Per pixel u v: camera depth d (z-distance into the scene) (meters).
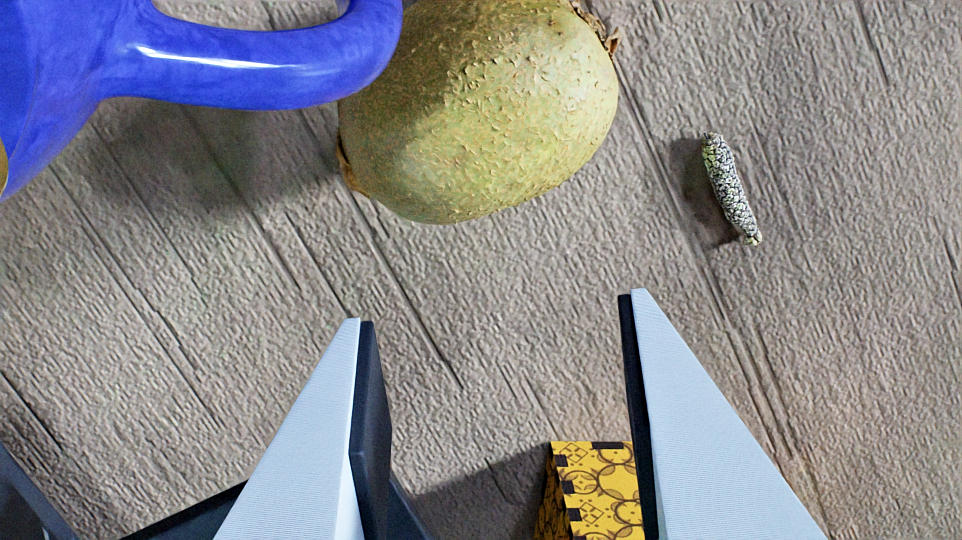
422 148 0.326
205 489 0.429
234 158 0.376
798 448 0.446
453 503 0.442
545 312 0.411
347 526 0.228
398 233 0.393
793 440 0.445
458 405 0.424
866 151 0.396
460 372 0.418
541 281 0.405
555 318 0.412
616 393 0.428
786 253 0.410
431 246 0.396
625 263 0.406
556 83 0.325
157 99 0.254
